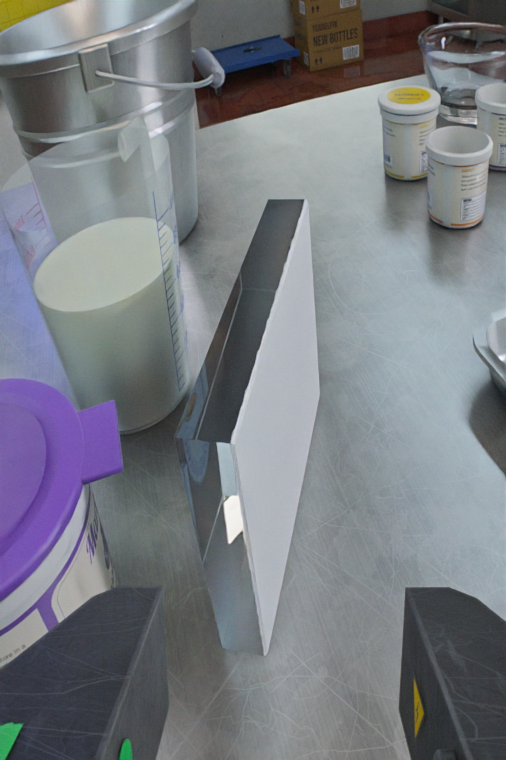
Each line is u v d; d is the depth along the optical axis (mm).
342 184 681
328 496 386
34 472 261
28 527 241
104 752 84
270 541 311
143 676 110
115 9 649
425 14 4310
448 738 90
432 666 102
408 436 410
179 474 416
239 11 3977
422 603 122
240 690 306
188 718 299
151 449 436
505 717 88
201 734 292
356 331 496
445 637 110
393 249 573
